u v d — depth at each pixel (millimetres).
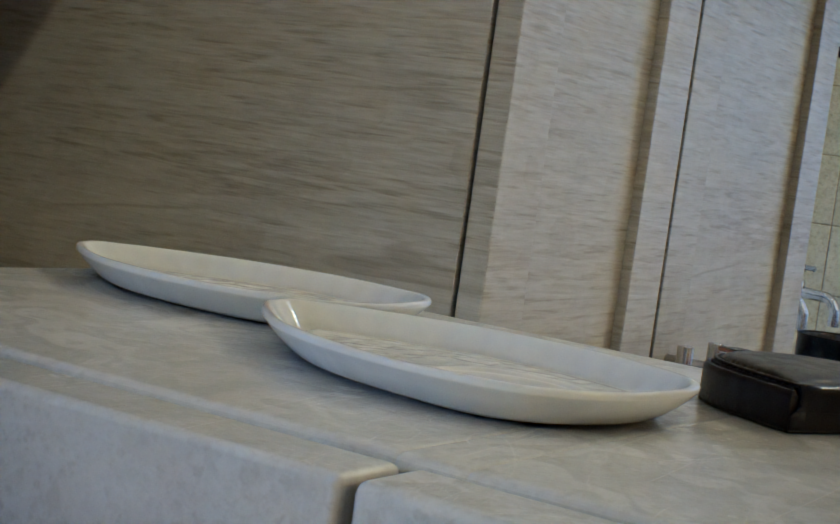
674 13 1101
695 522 374
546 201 998
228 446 401
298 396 474
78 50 1107
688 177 1168
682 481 423
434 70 948
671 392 493
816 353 1725
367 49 975
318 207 993
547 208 1000
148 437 415
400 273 959
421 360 551
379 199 968
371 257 971
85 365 477
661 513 379
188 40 1053
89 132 1100
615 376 559
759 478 443
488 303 937
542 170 970
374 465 399
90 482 426
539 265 1003
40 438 436
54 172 1118
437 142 946
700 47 1149
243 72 1027
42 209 1124
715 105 1191
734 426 533
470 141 934
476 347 597
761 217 1337
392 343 588
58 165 1116
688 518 378
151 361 501
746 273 1327
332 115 988
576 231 1041
